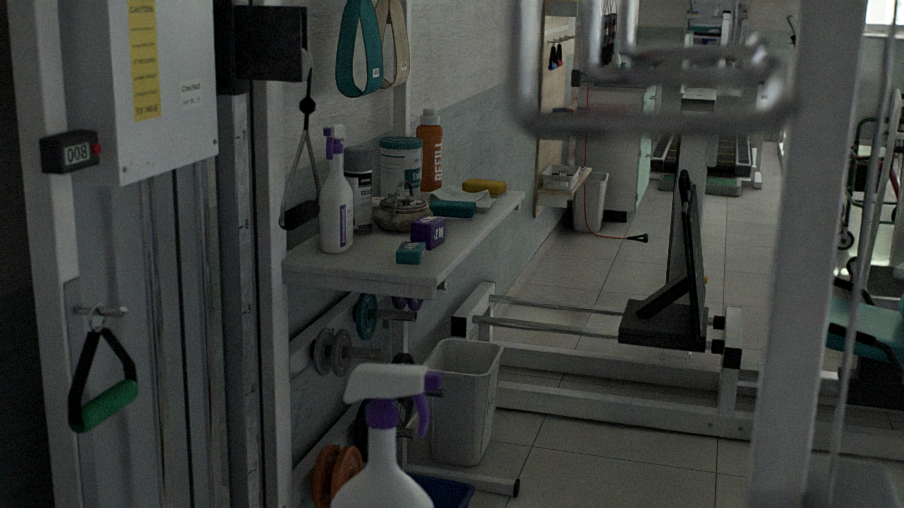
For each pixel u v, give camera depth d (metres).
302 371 2.367
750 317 4.639
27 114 1.145
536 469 3.156
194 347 1.624
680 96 9.965
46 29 1.127
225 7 1.531
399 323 2.935
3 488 1.367
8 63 1.299
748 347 4.255
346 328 2.459
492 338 4.294
